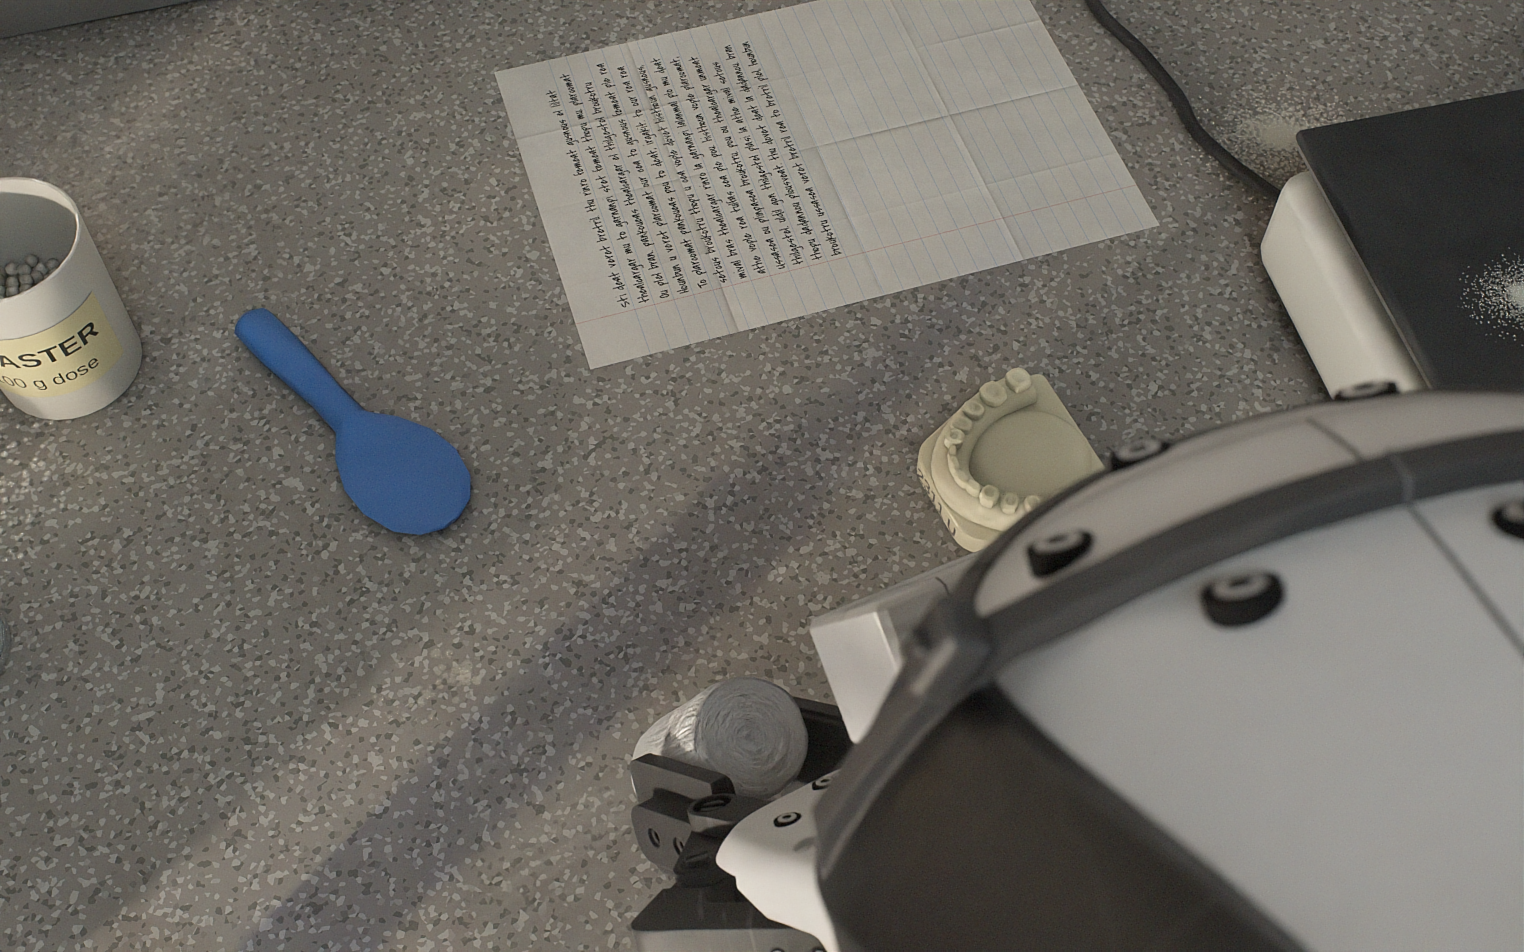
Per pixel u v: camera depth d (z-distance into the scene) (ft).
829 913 0.463
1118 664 0.416
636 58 2.570
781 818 1.169
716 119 2.502
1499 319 1.955
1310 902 0.336
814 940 1.113
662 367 2.261
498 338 2.288
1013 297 2.324
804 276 2.343
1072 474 2.106
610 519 2.135
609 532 2.125
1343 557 0.410
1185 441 0.557
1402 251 2.010
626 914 1.864
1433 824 0.337
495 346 2.281
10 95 2.532
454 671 2.022
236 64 2.566
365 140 2.482
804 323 2.300
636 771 1.429
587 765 1.958
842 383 2.247
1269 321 2.301
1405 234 2.024
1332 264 2.111
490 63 2.566
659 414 2.221
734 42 2.588
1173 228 2.389
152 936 1.852
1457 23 2.609
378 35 2.599
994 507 2.061
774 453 2.188
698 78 2.547
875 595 1.029
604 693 2.006
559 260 2.359
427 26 2.609
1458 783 0.343
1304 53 2.575
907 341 2.284
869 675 0.983
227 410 2.225
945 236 2.381
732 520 2.134
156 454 2.189
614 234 2.384
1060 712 0.418
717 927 1.145
